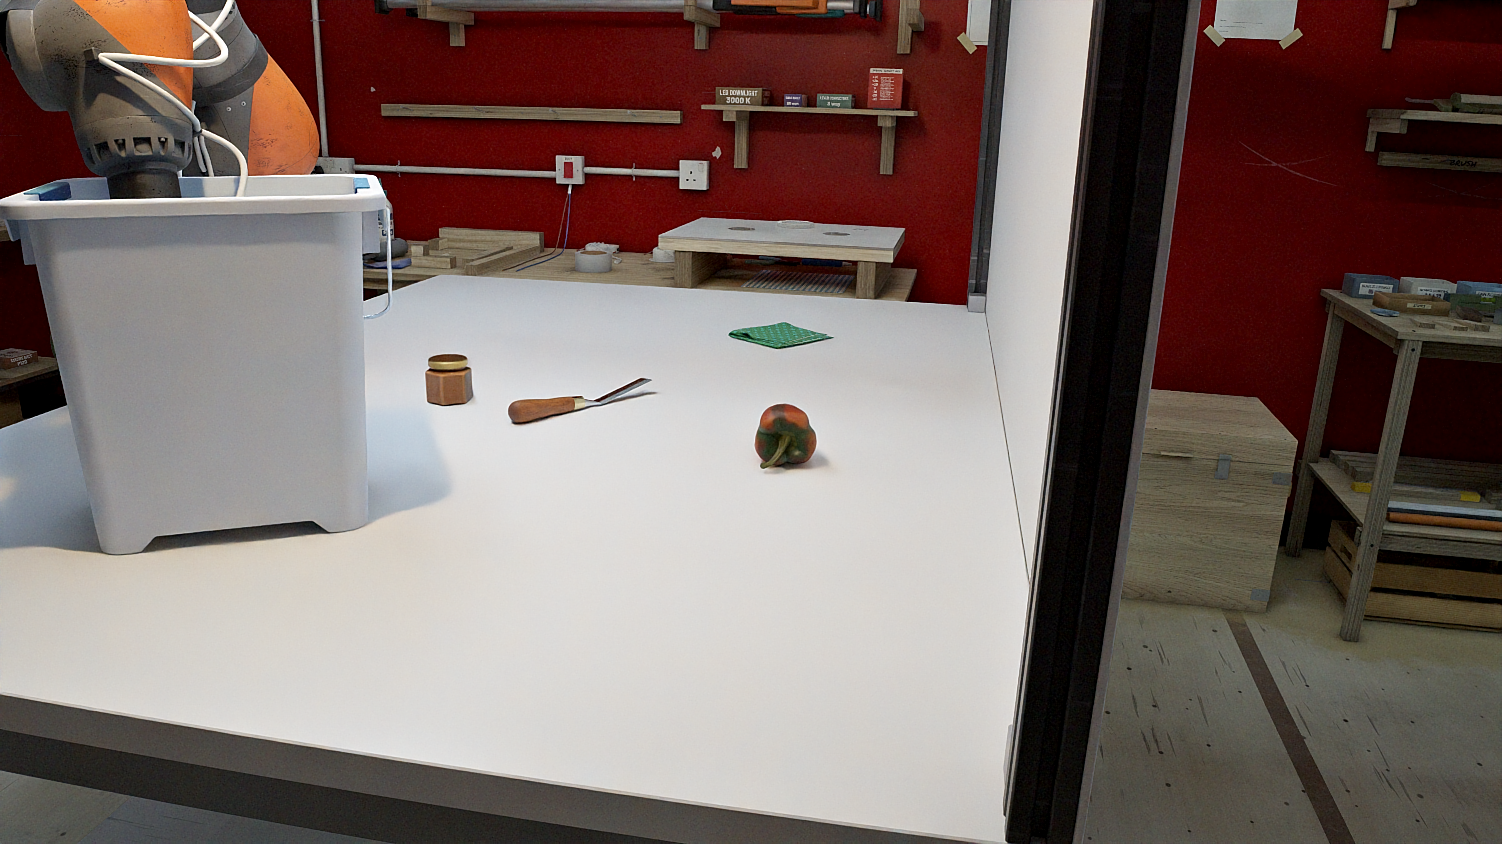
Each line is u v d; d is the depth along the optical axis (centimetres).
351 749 71.3
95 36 93.0
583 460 129.5
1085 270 53.7
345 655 83.2
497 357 178.0
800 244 263.8
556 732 74.2
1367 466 291.8
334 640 85.4
